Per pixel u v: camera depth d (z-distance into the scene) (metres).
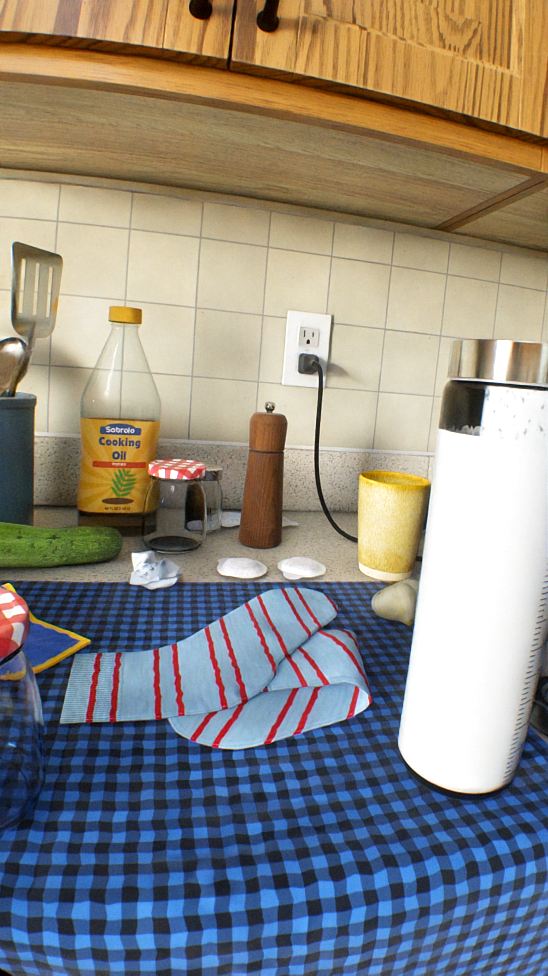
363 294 0.810
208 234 0.741
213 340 0.765
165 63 0.430
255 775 0.268
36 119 0.518
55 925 0.170
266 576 0.550
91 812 0.229
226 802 0.247
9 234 0.676
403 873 0.211
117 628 0.410
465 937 0.215
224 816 0.238
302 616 0.458
